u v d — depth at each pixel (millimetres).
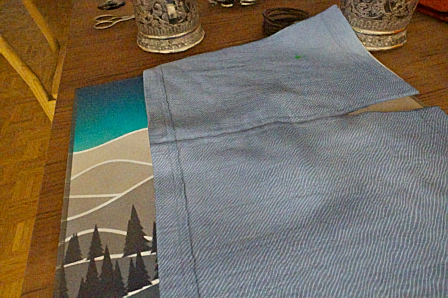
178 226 198
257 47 368
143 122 281
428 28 392
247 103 280
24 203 1159
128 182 231
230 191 215
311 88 300
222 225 197
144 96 312
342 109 274
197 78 326
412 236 184
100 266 184
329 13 364
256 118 263
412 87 293
